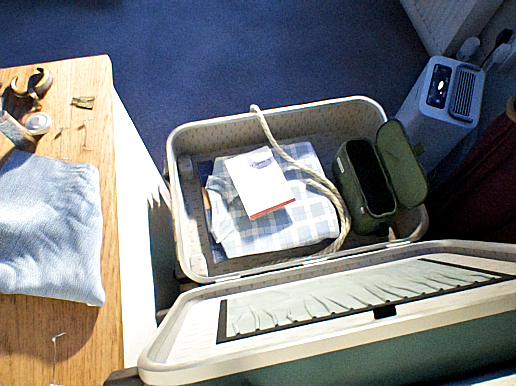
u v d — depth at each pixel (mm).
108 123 541
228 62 1584
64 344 410
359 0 1763
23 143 511
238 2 1748
